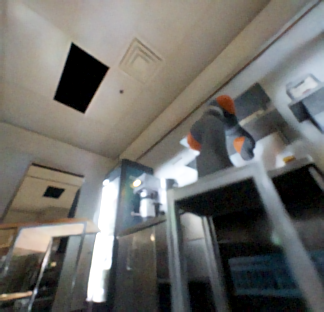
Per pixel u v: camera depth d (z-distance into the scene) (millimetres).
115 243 1818
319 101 1173
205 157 717
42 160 3336
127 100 3042
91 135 3716
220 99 1171
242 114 1725
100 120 3381
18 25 2068
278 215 445
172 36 2264
